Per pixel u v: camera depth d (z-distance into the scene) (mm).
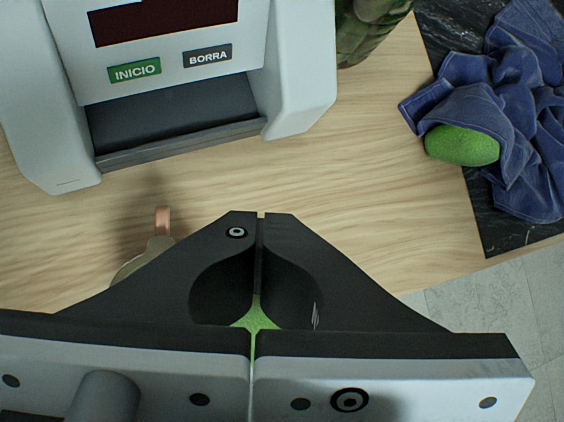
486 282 1495
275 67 361
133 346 62
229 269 107
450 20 558
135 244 418
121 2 281
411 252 491
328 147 485
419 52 537
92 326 64
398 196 497
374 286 97
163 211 336
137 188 426
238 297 114
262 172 461
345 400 60
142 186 428
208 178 446
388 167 500
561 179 527
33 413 63
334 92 379
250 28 345
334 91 379
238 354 62
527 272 1548
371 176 492
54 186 362
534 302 1538
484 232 518
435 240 501
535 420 1467
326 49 356
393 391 61
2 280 381
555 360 1527
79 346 60
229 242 112
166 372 58
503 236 525
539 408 1479
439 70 534
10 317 64
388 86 517
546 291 1560
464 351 65
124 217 419
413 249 492
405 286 482
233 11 324
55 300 391
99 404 53
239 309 116
